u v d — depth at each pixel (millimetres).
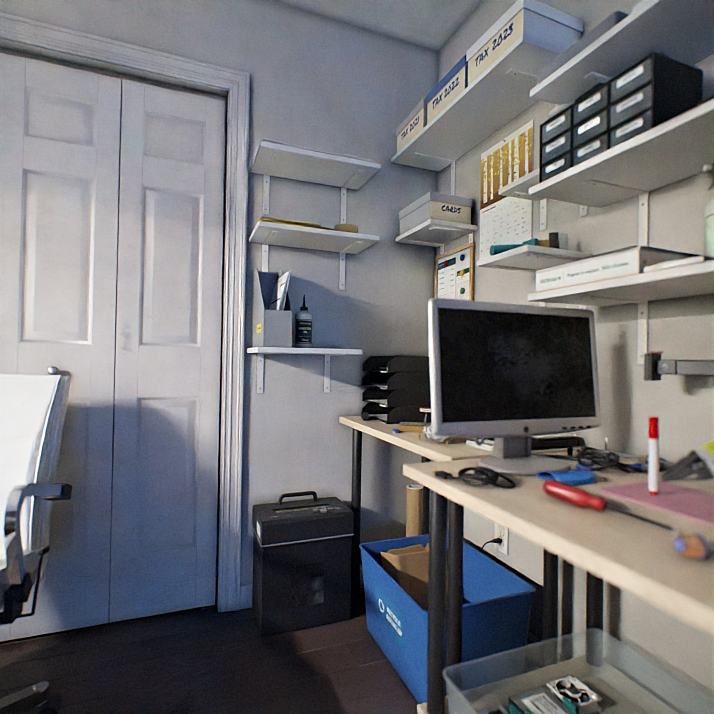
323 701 1287
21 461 1223
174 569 1707
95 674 1380
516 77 1388
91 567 1607
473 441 1268
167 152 1712
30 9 1527
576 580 1328
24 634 1534
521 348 1048
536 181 1340
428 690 994
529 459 1031
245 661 1451
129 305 1657
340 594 1679
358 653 1500
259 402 1797
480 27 1817
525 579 1521
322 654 1492
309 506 1762
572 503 750
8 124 1527
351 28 1952
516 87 1438
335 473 1912
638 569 522
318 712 1246
